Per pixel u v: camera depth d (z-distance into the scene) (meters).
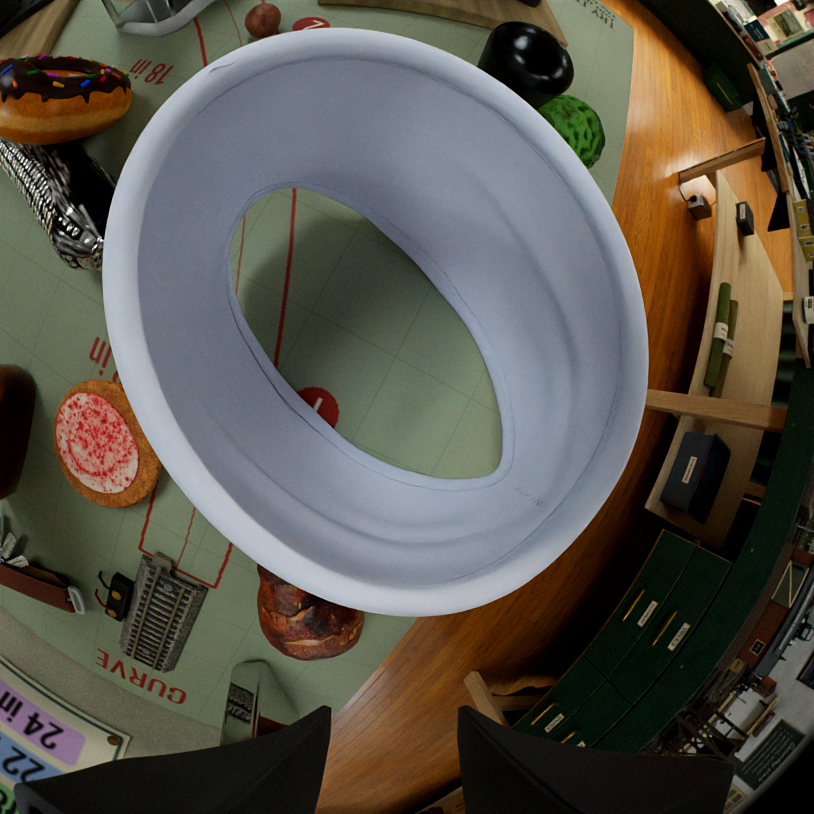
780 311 1.162
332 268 0.183
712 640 0.400
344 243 0.183
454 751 1.261
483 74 0.070
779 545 0.359
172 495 0.178
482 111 0.089
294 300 0.182
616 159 0.208
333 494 0.160
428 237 0.175
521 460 0.164
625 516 1.258
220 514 0.074
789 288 1.585
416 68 0.072
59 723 0.103
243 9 0.161
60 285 0.160
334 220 0.182
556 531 0.118
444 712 1.206
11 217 0.149
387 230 0.178
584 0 0.201
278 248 0.179
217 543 0.183
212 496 0.074
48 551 0.165
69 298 0.162
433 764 1.253
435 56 0.067
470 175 0.129
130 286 0.063
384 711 1.155
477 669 1.203
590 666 0.691
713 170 1.006
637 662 0.563
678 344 1.255
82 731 0.111
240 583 0.186
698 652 0.414
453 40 0.184
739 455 1.101
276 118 0.101
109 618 0.173
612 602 1.306
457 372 0.196
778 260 1.521
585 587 1.255
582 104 0.145
